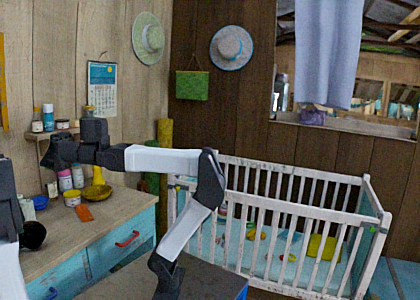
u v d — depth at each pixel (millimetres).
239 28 1675
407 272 1282
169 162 597
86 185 1271
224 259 1343
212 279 772
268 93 1699
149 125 1853
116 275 748
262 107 1735
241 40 1679
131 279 740
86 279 836
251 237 1568
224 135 1891
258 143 1797
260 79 1701
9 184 346
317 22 1381
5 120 862
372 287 1187
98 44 1285
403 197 1450
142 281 737
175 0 1823
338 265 1328
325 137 1601
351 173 1574
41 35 967
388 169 1464
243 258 1406
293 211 1131
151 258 657
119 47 1437
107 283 707
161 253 649
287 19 3548
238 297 730
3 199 333
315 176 1630
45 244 754
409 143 1379
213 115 1894
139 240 1132
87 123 590
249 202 1211
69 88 1170
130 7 1442
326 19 1362
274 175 1796
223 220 1763
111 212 1025
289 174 1751
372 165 1505
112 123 1500
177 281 695
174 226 639
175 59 1925
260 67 1684
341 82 1409
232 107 1823
